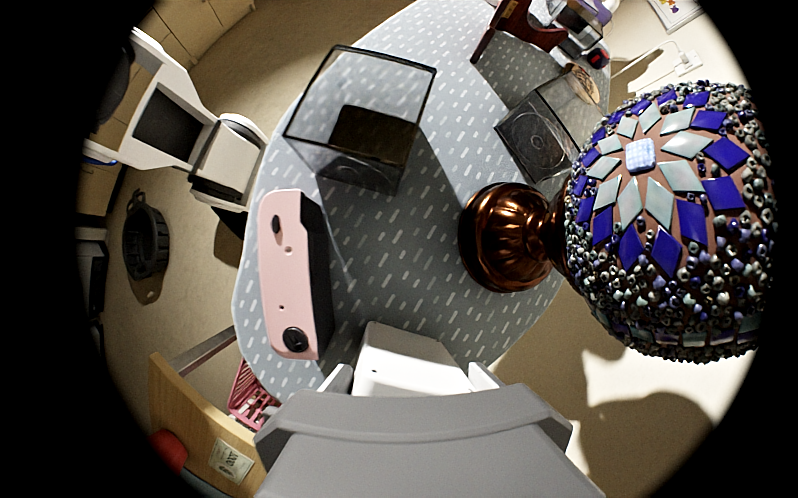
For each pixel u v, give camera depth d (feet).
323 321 0.454
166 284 2.395
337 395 0.217
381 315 0.604
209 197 1.020
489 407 0.199
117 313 1.740
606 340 0.800
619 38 1.749
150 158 0.486
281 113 3.155
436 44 0.712
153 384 0.444
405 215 0.639
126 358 1.617
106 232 1.782
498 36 0.788
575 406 0.710
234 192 1.161
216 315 2.659
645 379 0.497
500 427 0.165
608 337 0.799
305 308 0.388
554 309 1.261
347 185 0.611
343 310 0.583
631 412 0.456
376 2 3.697
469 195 0.684
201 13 1.757
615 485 0.259
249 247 0.536
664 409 0.337
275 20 3.151
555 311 1.243
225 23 2.545
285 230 0.392
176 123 0.647
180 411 0.478
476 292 0.666
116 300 1.782
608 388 0.629
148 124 0.461
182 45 1.914
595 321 0.928
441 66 0.705
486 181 0.700
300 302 0.387
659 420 0.324
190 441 0.443
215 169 0.956
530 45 0.829
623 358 0.657
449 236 0.661
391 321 0.608
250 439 0.605
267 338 0.524
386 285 0.614
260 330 0.521
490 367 1.443
